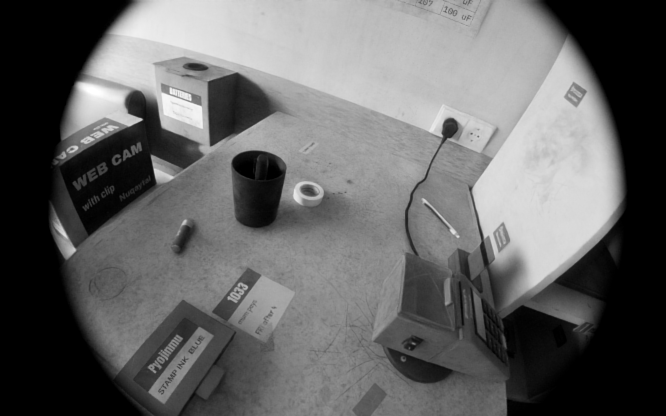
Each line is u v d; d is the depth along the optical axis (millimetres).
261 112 778
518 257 409
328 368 274
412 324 238
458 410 266
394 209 534
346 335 309
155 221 356
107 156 391
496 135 624
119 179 435
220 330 260
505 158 579
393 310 253
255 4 597
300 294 335
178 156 997
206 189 434
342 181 562
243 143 573
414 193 603
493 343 258
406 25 543
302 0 567
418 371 286
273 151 580
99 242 302
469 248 501
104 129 389
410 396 270
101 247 299
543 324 676
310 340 293
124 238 320
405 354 297
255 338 278
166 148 991
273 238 393
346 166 615
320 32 602
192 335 247
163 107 708
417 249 460
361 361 289
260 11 605
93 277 267
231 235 376
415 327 240
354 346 301
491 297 416
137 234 331
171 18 667
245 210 372
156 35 711
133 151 445
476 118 609
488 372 258
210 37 678
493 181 599
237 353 261
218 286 312
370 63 614
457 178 724
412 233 490
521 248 410
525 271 379
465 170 703
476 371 263
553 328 633
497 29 493
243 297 310
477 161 678
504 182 546
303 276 357
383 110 673
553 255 333
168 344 233
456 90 593
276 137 633
